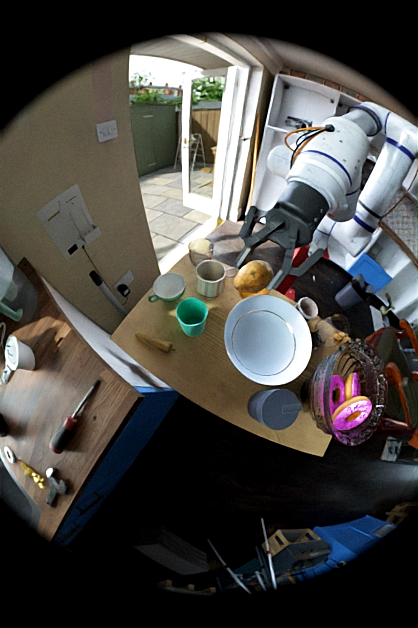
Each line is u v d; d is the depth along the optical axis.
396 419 0.513
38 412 0.166
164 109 1.605
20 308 0.205
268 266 0.245
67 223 0.378
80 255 0.521
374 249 1.409
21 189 0.132
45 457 0.117
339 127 0.075
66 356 0.236
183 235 1.756
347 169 0.112
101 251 0.619
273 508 0.591
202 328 0.424
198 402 0.378
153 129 1.986
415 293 1.066
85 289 0.636
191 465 0.798
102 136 0.238
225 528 0.485
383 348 0.769
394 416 0.535
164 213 1.979
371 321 1.453
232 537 0.414
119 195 0.518
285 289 1.164
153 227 1.811
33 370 0.204
